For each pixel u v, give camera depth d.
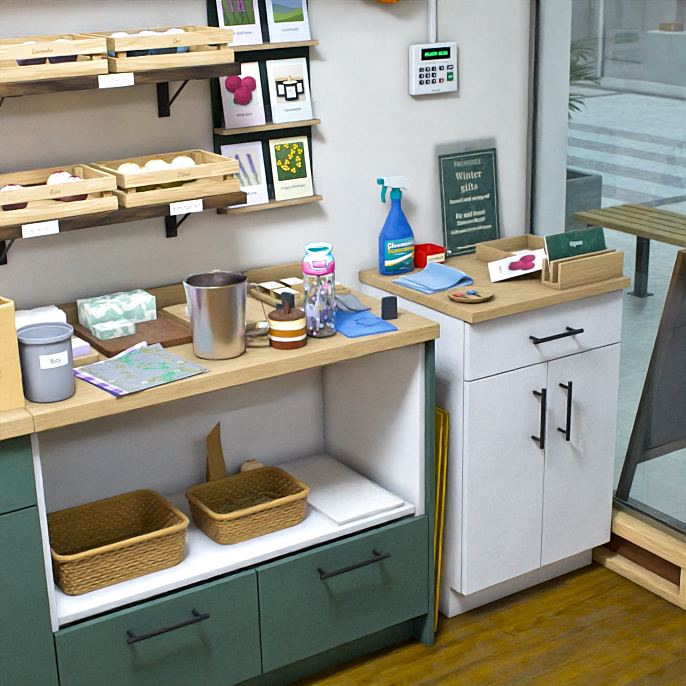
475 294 3.222
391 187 3.485
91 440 3.128
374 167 3.436
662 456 4.468
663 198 8.645
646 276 6.379
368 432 3.326
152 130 3.045
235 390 3.328
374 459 3.326
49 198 2.708
